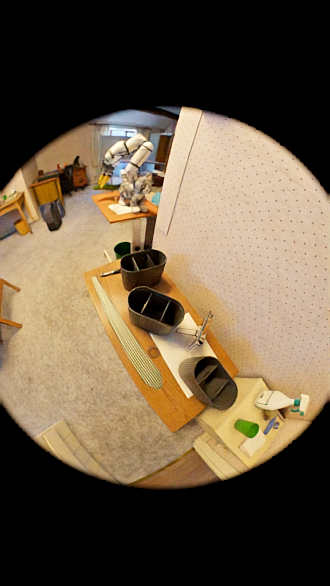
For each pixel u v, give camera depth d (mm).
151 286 727
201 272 634
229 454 400
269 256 324
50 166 1691
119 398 791
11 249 1196
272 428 346
